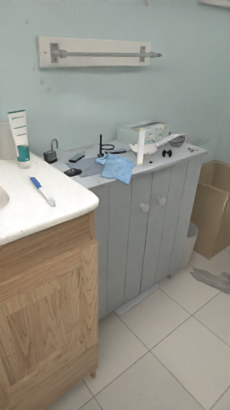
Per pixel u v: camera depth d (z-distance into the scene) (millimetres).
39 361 793
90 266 753
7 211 599
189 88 1477
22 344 714
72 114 1100
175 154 1130
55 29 925
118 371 1135
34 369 805
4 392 750
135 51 1136
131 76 1204
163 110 1422
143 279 1337
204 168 1840
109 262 1098
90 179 895
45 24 899
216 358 1195
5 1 805
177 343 1251
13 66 892
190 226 1692
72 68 1020
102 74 1109
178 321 1352
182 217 1320
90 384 1089
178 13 1219
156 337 1274
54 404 1024
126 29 1092
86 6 957
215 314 1394
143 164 1023
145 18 1125
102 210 942
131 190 996
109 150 1113
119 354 1198
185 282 1580
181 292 1514
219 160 1916
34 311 690
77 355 912
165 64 1298
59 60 955
